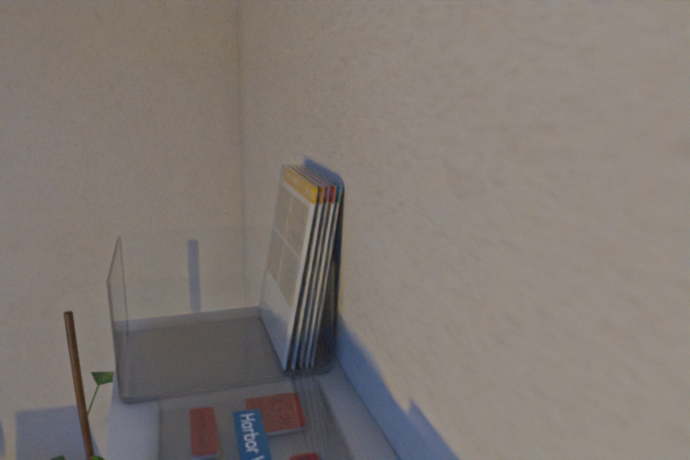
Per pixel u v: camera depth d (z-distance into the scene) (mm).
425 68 338
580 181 218
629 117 192
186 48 1092
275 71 770
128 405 471
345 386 512
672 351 179
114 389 495
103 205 1113
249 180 1073
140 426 443
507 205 265
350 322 512
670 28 171
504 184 267
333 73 516
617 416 204
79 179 1085
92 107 1061
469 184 297
